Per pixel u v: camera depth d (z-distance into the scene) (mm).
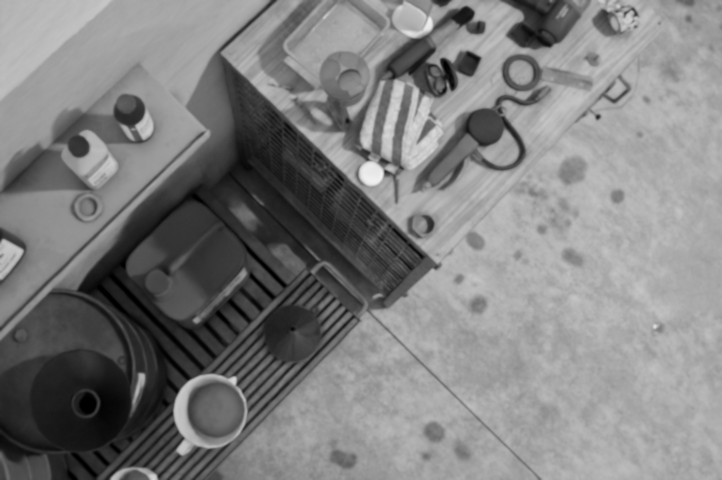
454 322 3154
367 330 3130
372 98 2140
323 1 2122
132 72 1847
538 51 2197
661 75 3345
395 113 2116
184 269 2621
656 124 3314
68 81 1664
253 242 2979
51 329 2320
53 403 2243
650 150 3297
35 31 1432
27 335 2309
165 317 2924
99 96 1828
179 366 3064
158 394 2788
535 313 3177
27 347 2309
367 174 2109
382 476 3058
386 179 2123
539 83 2184
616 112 3311
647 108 3321
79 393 2293
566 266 3210
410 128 2114
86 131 1689
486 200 2131
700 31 3384
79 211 1789
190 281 2617
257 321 2553
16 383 2293
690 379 3177
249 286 2957
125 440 2856
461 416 3106
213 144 2763
